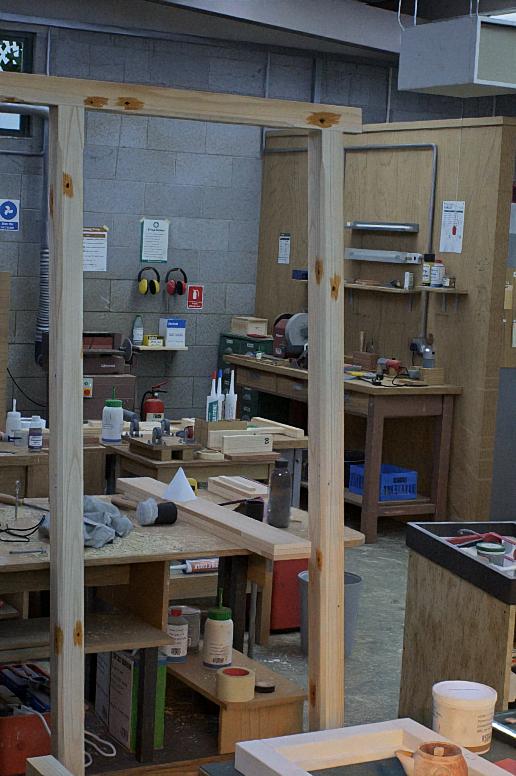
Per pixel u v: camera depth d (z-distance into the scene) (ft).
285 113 12.883
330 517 13.134
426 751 7.514
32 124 31.511
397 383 27.705
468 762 7.769
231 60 33.640
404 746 8.229
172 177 33.252
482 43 22.405
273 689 14.011
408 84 23.703
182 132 33.243
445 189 28.160
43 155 31.675
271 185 33.989
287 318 32.159
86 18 31.789
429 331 28.635
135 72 32.504
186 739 14.091
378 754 8.134
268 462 19.827
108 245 32.674
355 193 30.904
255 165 34.269
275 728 14.011
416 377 27.732
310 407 13.339
